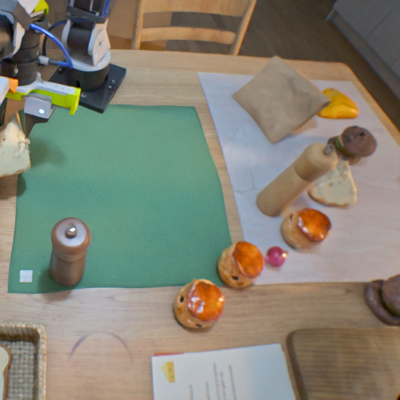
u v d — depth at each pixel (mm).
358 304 411
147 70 733
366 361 359
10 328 417
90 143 640
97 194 580
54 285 504
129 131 645
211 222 523
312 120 606
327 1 2014
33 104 473
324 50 1731
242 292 454
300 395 362
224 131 618
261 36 1849
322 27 1855
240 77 693
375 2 1531
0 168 511
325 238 429
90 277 504
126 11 1584
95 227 548
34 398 411
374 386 343
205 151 599
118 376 420
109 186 585
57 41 393
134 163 604
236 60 727
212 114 644
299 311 421
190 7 903
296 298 432
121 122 658
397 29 1422
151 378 411
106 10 523
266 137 598
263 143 591
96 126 660
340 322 403
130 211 555
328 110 592
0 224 571
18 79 450
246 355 402
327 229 431
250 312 435
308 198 515
